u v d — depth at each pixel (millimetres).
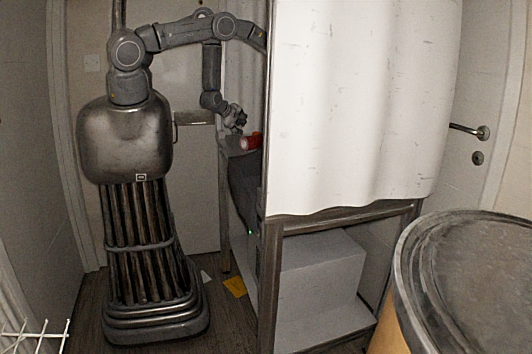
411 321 266
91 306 1268
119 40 690
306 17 525
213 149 1628
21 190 864
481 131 758
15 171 828
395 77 657
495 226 461
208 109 1539
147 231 1034
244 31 909
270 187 637
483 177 788
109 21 1184
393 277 349
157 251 1048
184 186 1638
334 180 696
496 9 645
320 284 1031
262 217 690
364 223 1458
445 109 725
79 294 1328
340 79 605
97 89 1287
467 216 522
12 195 793
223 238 1568
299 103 587
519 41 551
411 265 386
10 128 791
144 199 979
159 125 885
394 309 340
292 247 1084
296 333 1000
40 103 1050
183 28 796
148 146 883
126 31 722
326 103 602
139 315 1052
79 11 1119
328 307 1101
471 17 742
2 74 709
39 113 1043
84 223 1428
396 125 710
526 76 563
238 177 903
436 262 366
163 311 1088
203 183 1674
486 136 759
